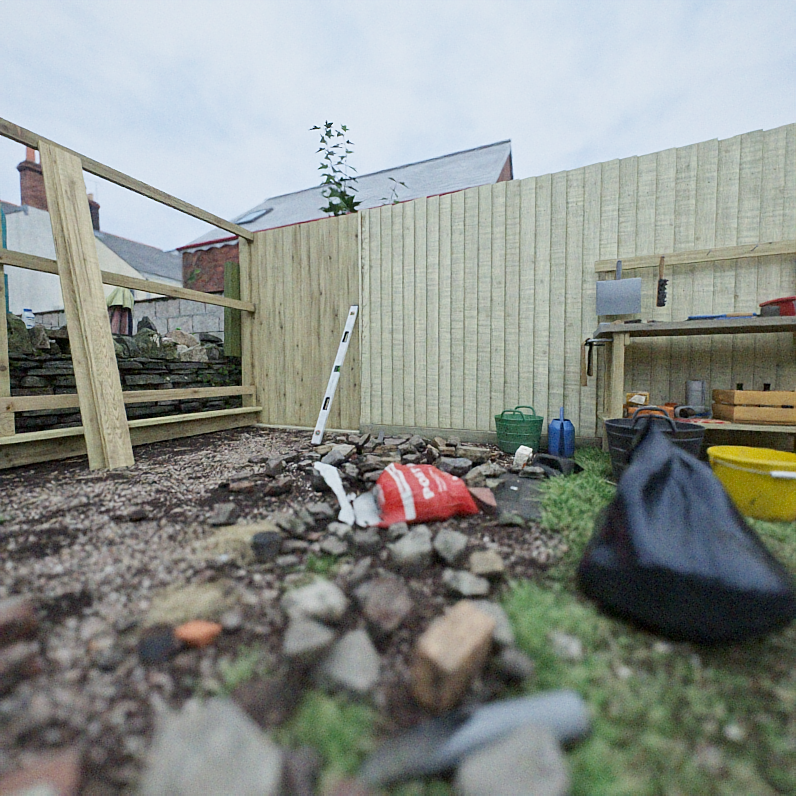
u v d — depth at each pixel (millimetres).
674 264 2176
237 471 1976
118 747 523
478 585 850
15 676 628
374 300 3043
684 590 688
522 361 2602
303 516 1236
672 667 662
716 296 2158
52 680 640
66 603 849
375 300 3038
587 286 2420
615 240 2339
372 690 595
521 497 1542
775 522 1240
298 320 3401
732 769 488
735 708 583
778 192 2025
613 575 778
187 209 2923
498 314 2649
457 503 1287
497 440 2664
